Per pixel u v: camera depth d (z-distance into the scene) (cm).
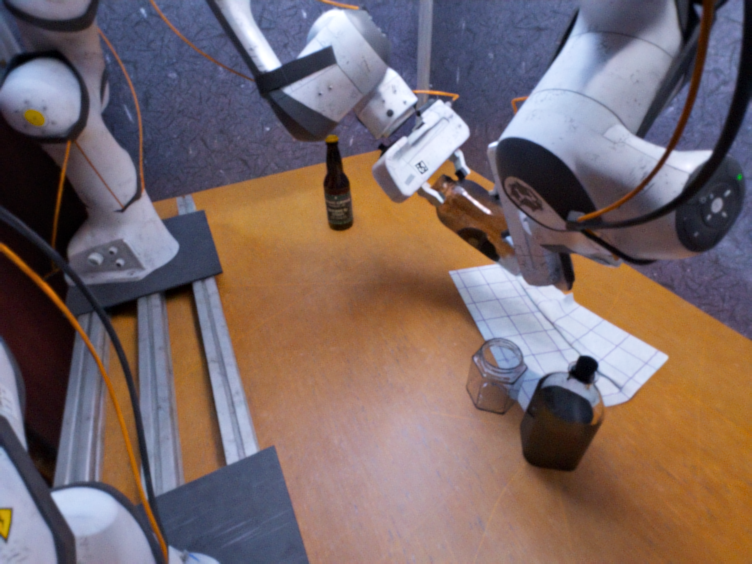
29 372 129.6
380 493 51.5
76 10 57.6
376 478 53.0
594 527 47.4
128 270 81.9
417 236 96.4
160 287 78.8
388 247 93.5
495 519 48.6
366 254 91.8
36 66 58.0
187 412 62.1
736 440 54.6
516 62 94.3
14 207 156.8
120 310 81.0
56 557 16.6
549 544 46.3
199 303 75.5
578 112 29.0
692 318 72.0
